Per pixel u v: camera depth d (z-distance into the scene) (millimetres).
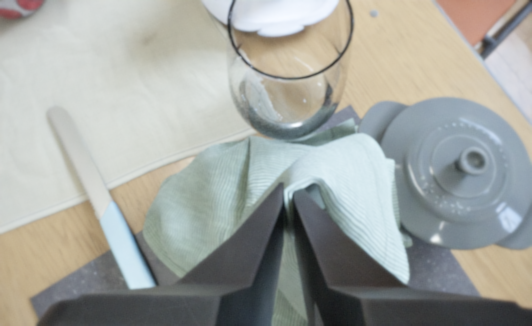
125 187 305
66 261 296
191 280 74
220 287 67
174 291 58
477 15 618
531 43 1064
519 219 229
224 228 250
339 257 80
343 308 60
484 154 215
